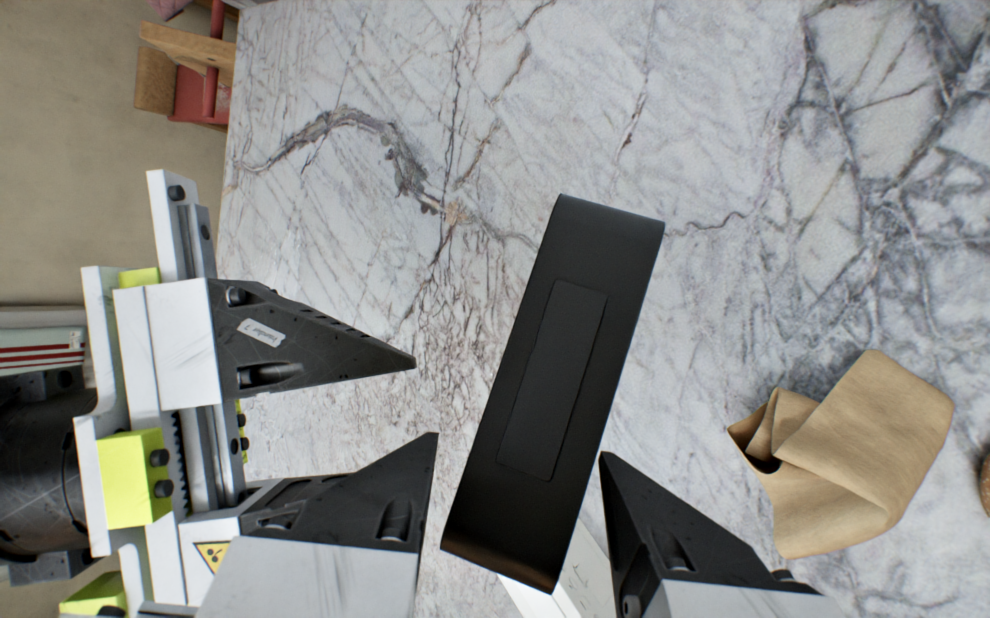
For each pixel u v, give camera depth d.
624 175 0.419
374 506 0.141
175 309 0.177
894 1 0.328
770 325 0.365
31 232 1.398
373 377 0.567
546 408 0.168
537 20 0.459
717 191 0.383
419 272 0.531
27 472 0.170
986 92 0.306
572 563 0.396
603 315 0.173
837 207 0.344
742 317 0.375
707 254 0.387
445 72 0.512
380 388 0.561
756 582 0.131
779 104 0.361
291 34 0.633
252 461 0.682
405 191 0.540
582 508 0.441
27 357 1.347
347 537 0.128
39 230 1.411
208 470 0.190
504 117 0.477
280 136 0.646
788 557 0.337
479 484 0.168
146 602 0.122
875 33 0.333
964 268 0.311
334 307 0.598
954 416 0.314
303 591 0.113
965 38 0.310
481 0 0.489
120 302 0.176
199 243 0.192
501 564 0.164
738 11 0.374
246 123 0.682
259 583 0.113
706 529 0.150
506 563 0.163
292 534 0.126
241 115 0.688
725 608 0.121
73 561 0.191
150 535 0.176
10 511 0.170
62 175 1.429
